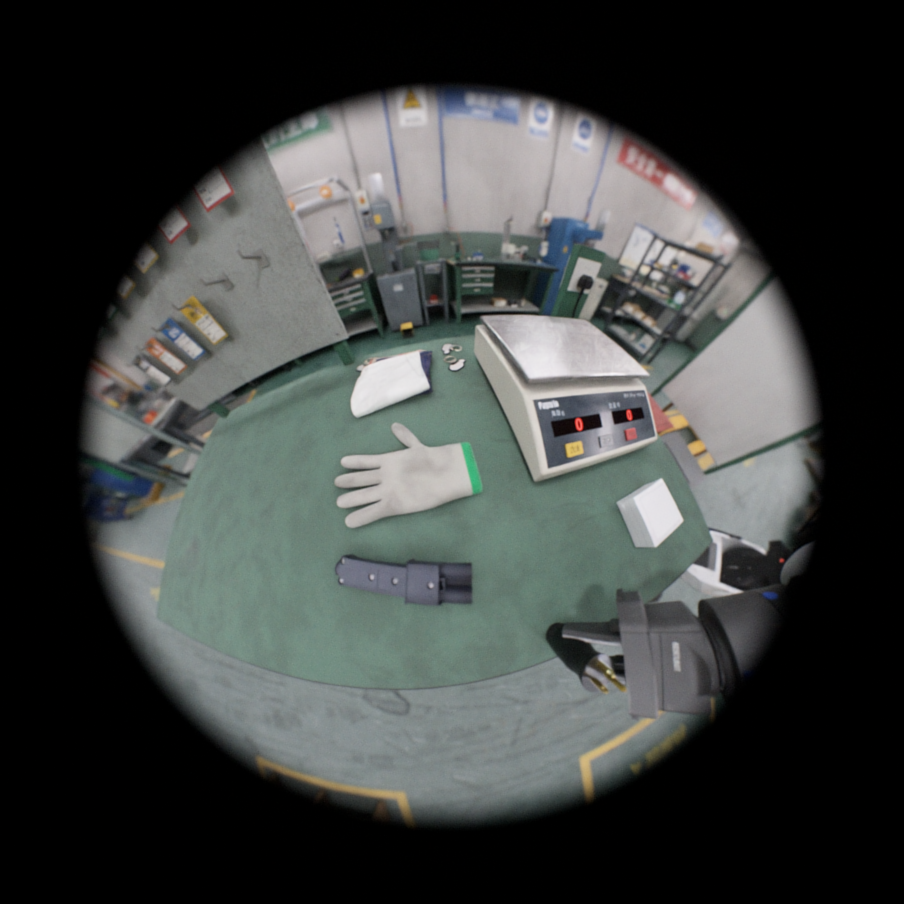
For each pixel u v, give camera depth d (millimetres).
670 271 888
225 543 196
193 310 121
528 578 180
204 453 313
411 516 225
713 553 190
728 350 316
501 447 267
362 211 844
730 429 390
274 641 132
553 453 203
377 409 309
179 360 163
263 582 173
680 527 174
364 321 2101
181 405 647
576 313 363
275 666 113
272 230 108
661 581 145
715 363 395
